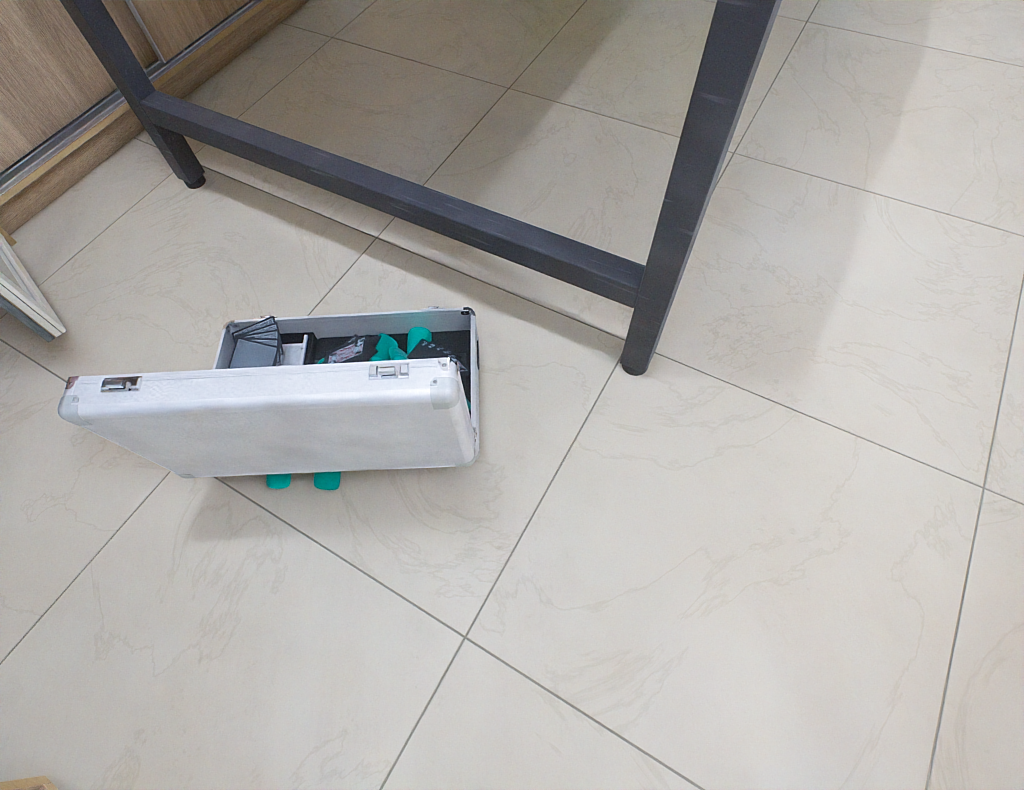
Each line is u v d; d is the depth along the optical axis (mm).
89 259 1244
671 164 1266
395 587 853
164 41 1390
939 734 718
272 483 865
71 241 1276
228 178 1346
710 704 751
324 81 1516
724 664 773
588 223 1194
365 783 734
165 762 761
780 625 792
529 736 747
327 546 891
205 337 1114
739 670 768
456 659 799
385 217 1245
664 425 954
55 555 915
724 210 1186
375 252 1195
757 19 478
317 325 1014
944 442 906
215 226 1268
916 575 812
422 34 1596
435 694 779
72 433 1026
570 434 957
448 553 873
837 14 1506
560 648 797
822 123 1298
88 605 871
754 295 1073
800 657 771
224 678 807
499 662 793
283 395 609
